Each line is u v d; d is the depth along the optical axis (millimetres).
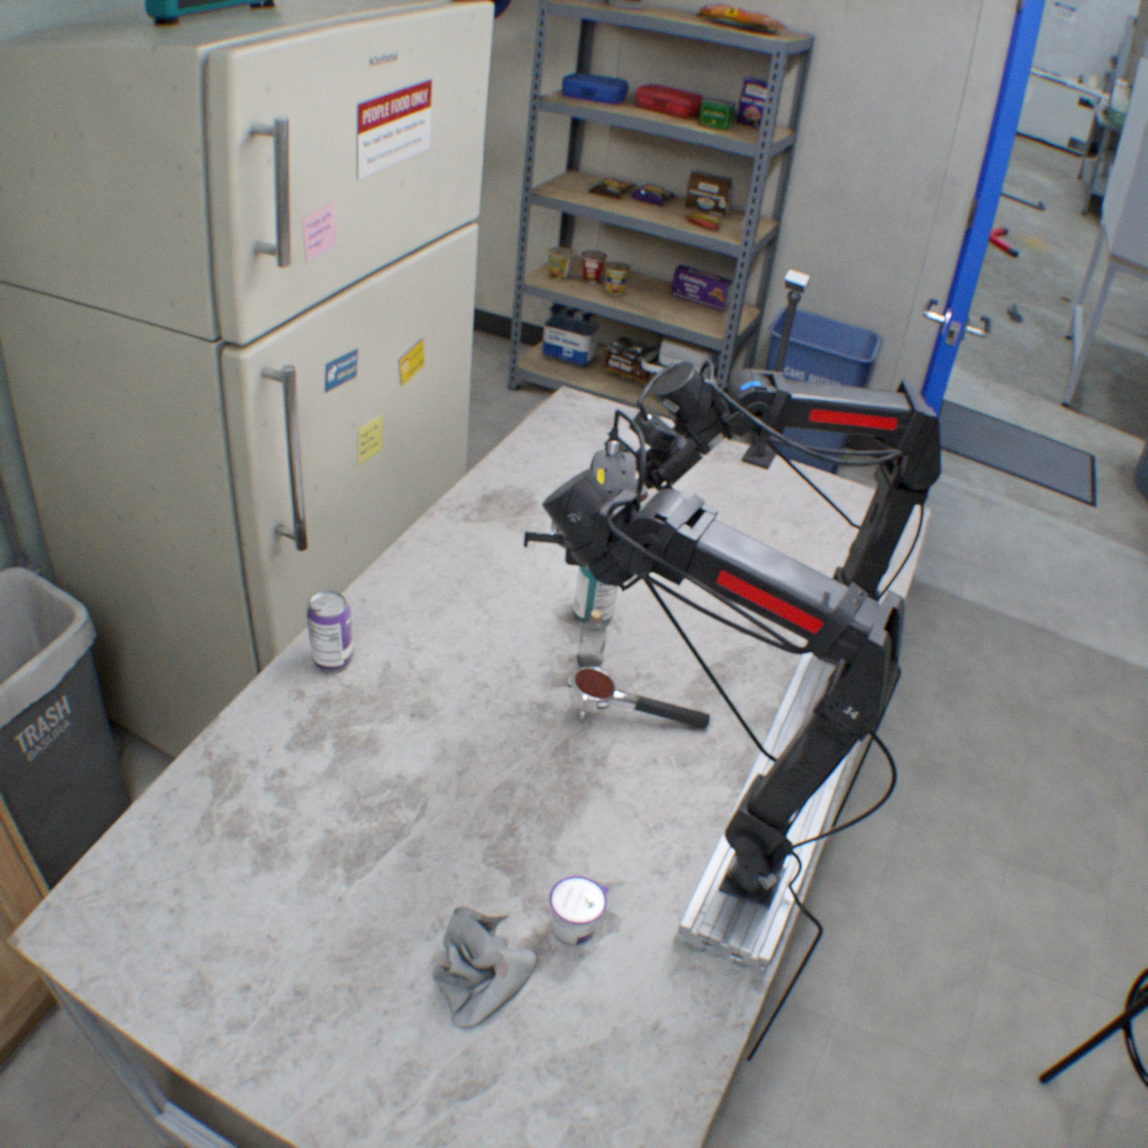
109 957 1072
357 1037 1049
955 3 2632
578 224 3711
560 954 1166
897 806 2421
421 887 1219
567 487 1006
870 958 2073
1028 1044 1904
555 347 3773
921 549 3288
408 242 1700
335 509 1815
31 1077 1615
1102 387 4606
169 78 1173
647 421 1195
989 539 3385
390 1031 1061
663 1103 1024
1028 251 6262
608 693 1434
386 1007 1084
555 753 1414
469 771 1373
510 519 1824
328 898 1189
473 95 1686
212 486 1609
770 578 937
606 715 1480
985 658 2889
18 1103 1565
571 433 2074
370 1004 1084
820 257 3371
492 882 1237
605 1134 989
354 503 1872
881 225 3201
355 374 1707
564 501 996
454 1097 1007
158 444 1616
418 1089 1009
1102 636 3031
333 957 1126
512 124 3572
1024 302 5390
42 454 1815
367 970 1119
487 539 1773
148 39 1208
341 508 1834
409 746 1395
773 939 1161
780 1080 1835
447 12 1498
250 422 1487
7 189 1438
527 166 3245
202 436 1550
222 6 1369
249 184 1263
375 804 1311
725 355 3344
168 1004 1040
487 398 3750
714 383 1232
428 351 1919
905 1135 1740
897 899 2201
